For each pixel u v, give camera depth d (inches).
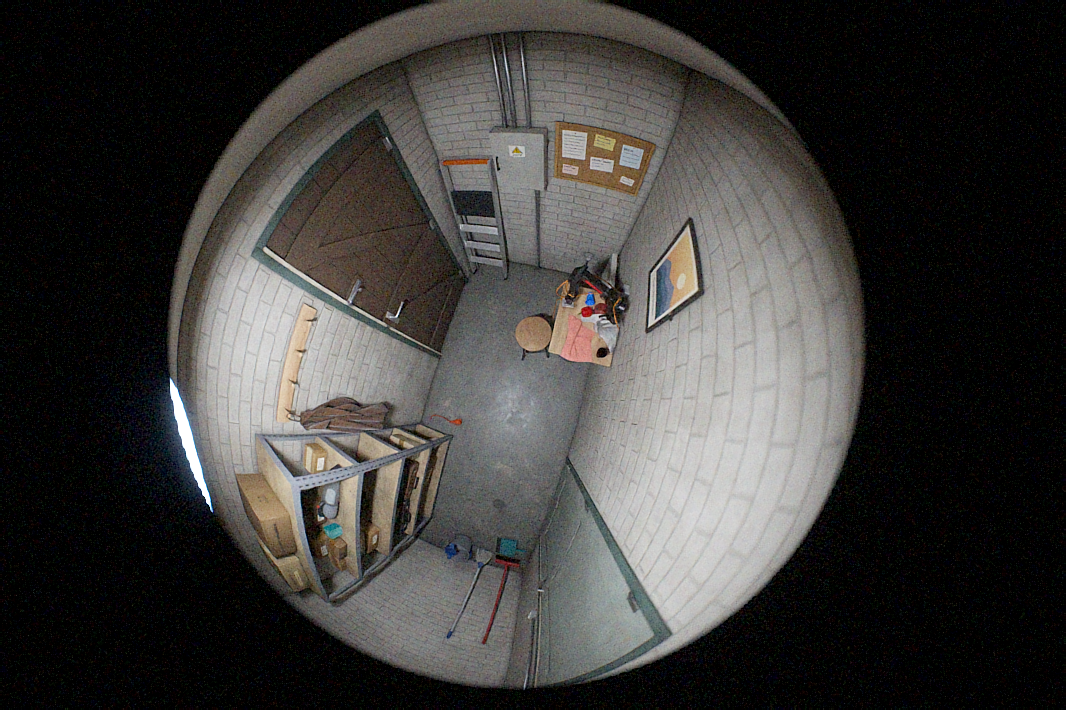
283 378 26.05
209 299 7.79
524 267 102.40
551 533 58.33
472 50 16.70
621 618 8.72
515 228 79.82
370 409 47.70
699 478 14.56
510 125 38.86
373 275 47.22
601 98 25.79
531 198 63.18
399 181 43.18
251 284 16.73
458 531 74.51
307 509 25.44
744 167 10.16
